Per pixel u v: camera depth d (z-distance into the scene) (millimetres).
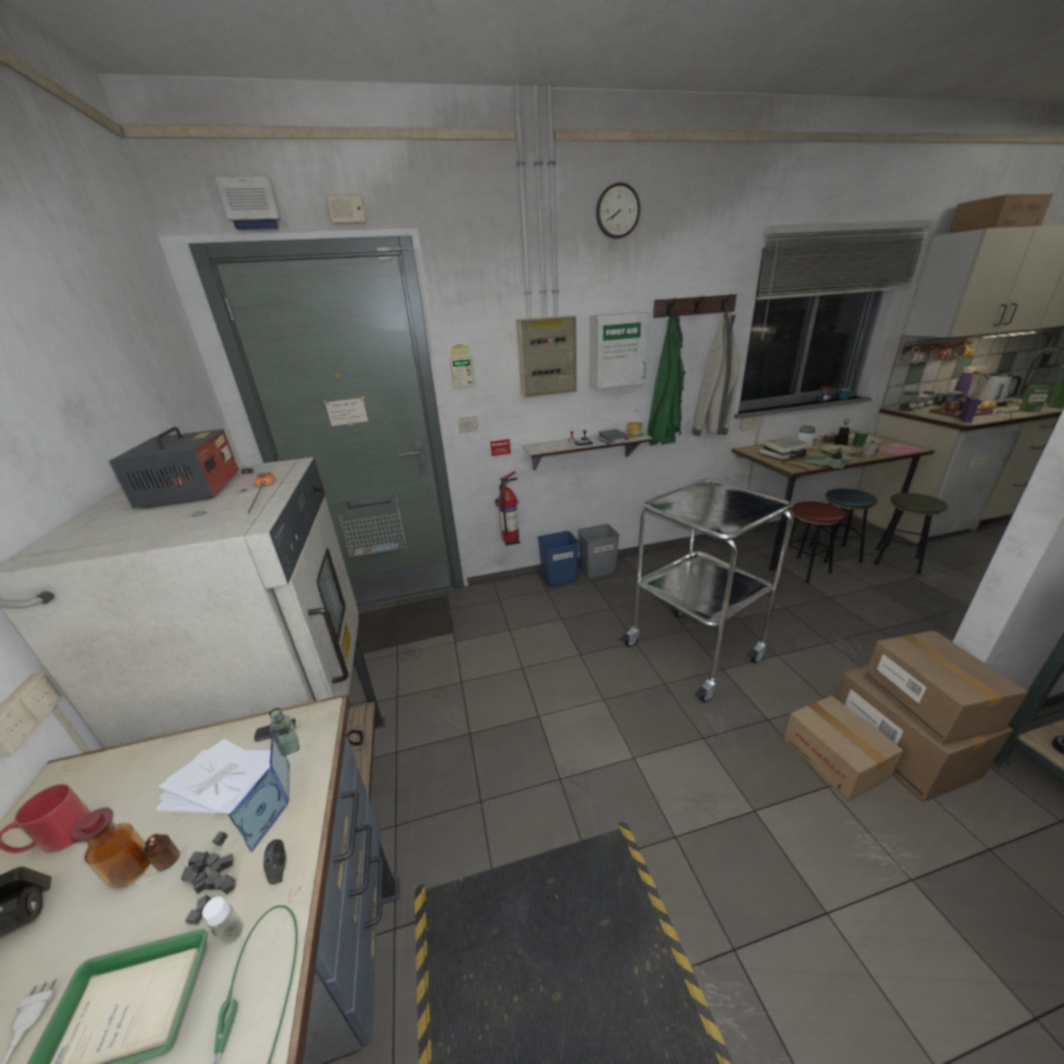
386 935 1450
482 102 2113
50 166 1438
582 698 2263
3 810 972
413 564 3059
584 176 2341
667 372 2756
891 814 1685
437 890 1550
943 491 3191
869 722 1871
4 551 1072
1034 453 3247
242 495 1305
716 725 2075
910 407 3329
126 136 1866
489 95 2108
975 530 3490
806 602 2839
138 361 1729
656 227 2531
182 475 1270
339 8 1500
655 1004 1269
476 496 2959
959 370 3496
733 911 1451
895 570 3090
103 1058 623
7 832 928
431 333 2479
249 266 2160
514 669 2470
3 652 1029
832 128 2536
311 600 1306
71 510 1290
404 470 2768
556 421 2874
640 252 2566
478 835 1707
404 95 2035
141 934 758
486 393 2691
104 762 1064
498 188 2271
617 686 2319
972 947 1341
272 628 1175
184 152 1940
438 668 2512
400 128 2068
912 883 1489
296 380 2415
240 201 2000
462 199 2254
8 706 995
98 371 1499
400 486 2805
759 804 1746
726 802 1761
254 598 1128
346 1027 906
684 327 2818
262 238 2127
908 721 1715
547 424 2868
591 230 2456
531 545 3227
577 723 2131
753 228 2664
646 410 2996
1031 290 2953
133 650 1108
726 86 2269
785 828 1664
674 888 1517
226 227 2078
